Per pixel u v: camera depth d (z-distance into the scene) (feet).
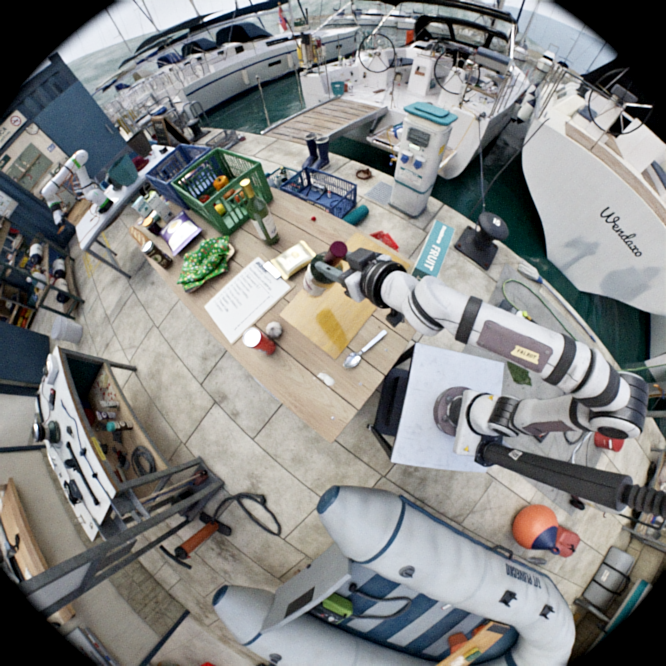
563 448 4.116
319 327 2.499
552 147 4.534
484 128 6.338
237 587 2.532
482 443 1.597
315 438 4.816
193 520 4.333
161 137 6.243
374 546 2.161
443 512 4.142
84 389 3.959
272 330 2.395
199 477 4.246
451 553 2.170
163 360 5.500
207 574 3.839
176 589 3.581
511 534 3.690
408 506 2.738
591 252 6.285
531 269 5.319
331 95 9.208
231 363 5.357
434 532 2.429
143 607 2.479
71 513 3.116
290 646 1.688
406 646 2.164
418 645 2.139
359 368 2.373
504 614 1.493
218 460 4.767
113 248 7.063
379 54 7.264
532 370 0.589
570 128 4.021
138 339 5.743
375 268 0.943
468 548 2.278
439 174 10.409
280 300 2.620
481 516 3.988
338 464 4.641
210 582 3.755
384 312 2.507
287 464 4.695
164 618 2.582
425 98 8.931
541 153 5.101
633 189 3.009
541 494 3.881
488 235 4.707
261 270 2.727
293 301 2.595
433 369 2.399
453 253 5.761
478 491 4.185
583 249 6.586
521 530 3.163
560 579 2.767
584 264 7.028
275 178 6.970
